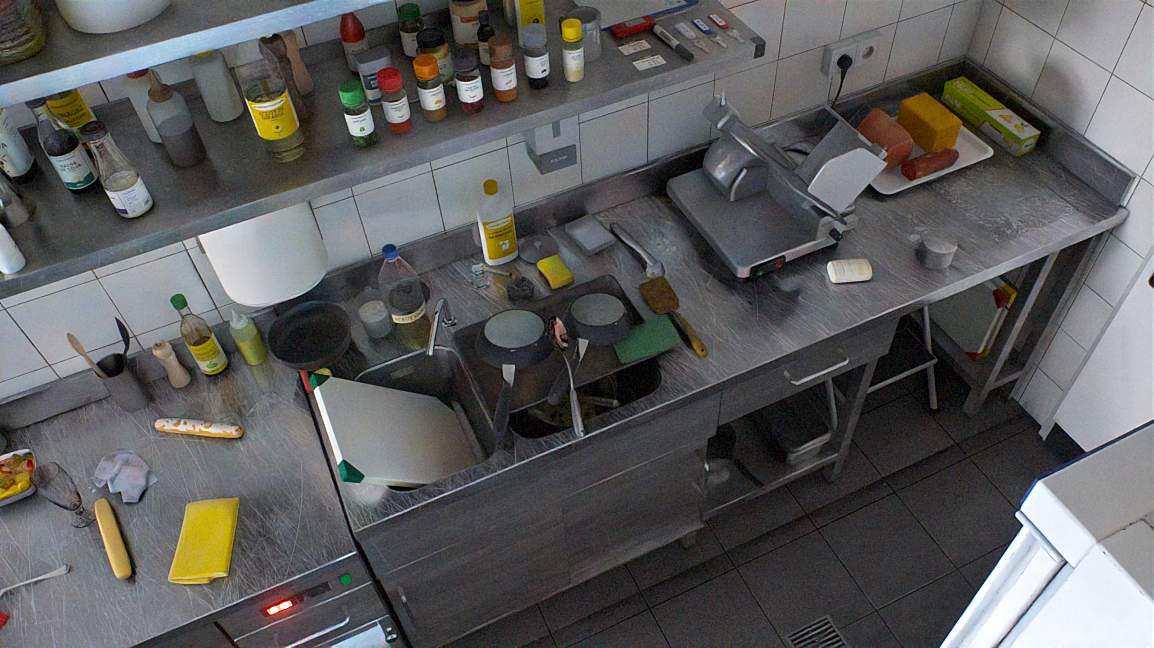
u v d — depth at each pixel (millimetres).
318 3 1365
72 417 2171
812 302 2226
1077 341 2721
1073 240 2357
